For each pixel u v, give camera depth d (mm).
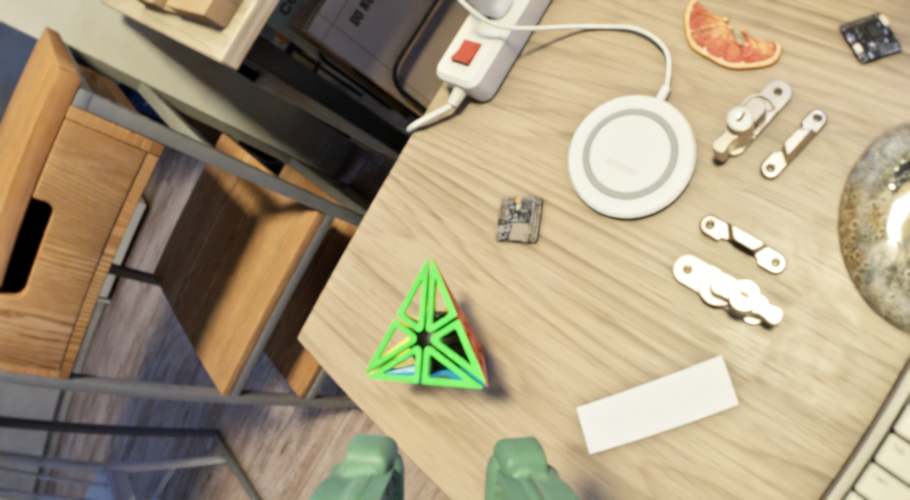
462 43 426
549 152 392
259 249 996
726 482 263
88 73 831
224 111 1268
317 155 1552
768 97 295
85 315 675
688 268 312
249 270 997
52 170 557
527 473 143
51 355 653
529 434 341
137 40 1020
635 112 350
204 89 1199
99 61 905
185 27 489
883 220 231
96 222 633
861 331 241
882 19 261
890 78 258
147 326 2135
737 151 306
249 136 1255
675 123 332
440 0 633
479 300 392
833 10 288
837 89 279
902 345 225
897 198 227
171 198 2298
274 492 1442
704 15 344
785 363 263
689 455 280
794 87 296
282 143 1443
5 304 571
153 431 1435
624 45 378
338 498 130
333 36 552
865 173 246
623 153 348
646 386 299
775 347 269
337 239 1194
